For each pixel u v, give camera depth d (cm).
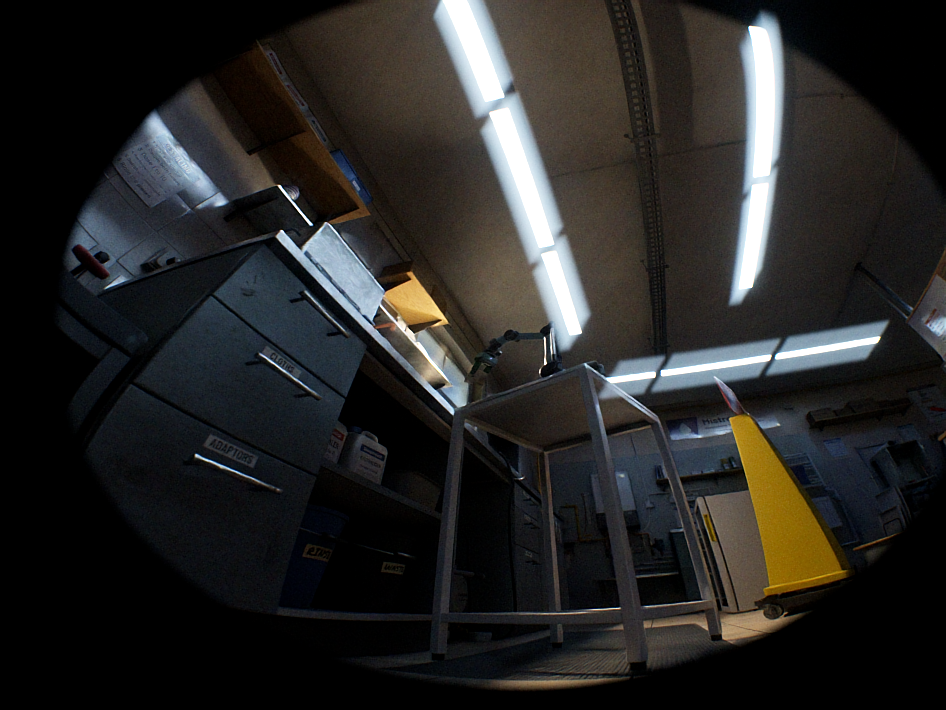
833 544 120.5
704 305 356.2
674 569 357.9
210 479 49.7
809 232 288.0
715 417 486.0
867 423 421.8
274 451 62.6
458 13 165.9
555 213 275.6
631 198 266.2
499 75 199.7
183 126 118.4
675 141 231.9
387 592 91.7
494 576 156.3
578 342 398.7
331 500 98.6
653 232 273.6
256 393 62.6
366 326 97.5
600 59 192.4
